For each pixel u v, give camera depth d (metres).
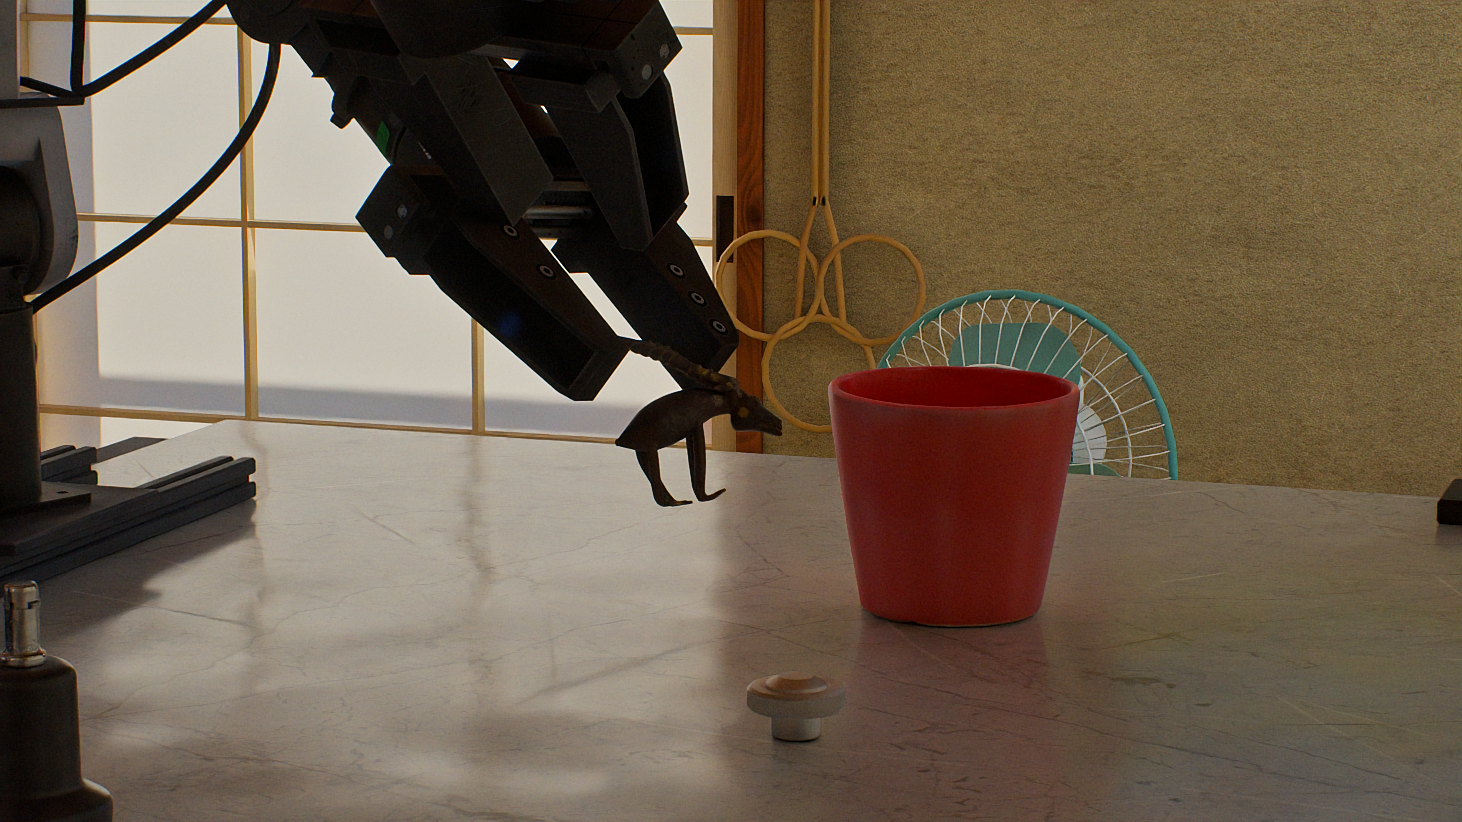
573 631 1.378
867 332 3.652
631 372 3.773
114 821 1.108
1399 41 3.429
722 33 3.651
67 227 1.488
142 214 3.929
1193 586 1.467
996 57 3.559
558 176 1.238
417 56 1.081
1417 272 3.461
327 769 1.171
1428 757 1.192
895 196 3.618
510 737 1.214
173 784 1.151
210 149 3.888
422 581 1.471
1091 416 3.459
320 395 3.896
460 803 1.130
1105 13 3.516
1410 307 3.468
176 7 3.873
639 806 1.127
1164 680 1.301
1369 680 1.302
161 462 1.753
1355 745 1.207
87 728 1.224
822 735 1.218
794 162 3.646
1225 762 1.184
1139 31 3.509
